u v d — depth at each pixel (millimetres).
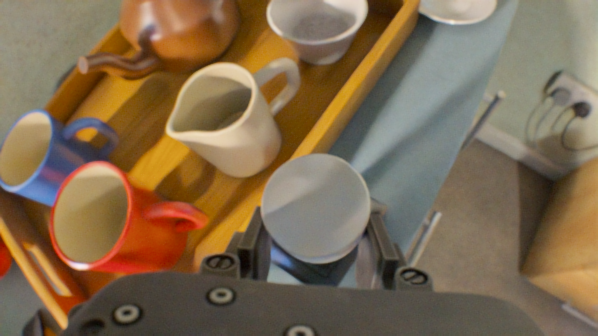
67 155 269
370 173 309
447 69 337
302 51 318
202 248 297
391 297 66
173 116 249
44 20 324
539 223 1037
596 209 704
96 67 266
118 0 400
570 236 782
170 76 375
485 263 1026
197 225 267
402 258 120
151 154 340
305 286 69
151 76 380
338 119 294
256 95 244
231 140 248
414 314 60
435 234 1089
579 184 865
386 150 315
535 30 680
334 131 303
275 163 316
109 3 390
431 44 351
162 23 289
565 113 819
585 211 759
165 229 259
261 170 309
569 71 701
